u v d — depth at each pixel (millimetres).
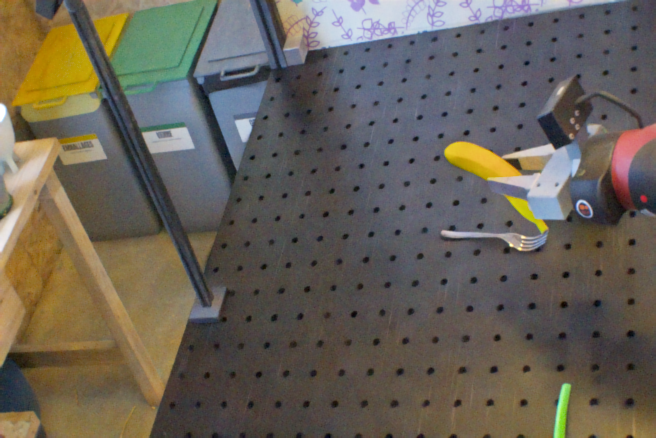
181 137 2980
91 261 2515
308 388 1581
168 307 3051
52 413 2939
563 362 1449
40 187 2305
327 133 1962
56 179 2396
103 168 3148
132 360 2708
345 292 1682
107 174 3161
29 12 3310
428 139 1850
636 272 1503
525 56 1902
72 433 2861
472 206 1705
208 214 3156
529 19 1968
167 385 1689
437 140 1839
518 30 1958
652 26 1832
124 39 3063
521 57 1904
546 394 1425
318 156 1928
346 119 1969
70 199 3270
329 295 1690
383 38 2273
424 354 1544
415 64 2003
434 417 1466
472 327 1545
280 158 1964
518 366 1471
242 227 1875
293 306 1703
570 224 1606
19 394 2729
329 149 1930
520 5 1976
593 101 1763
